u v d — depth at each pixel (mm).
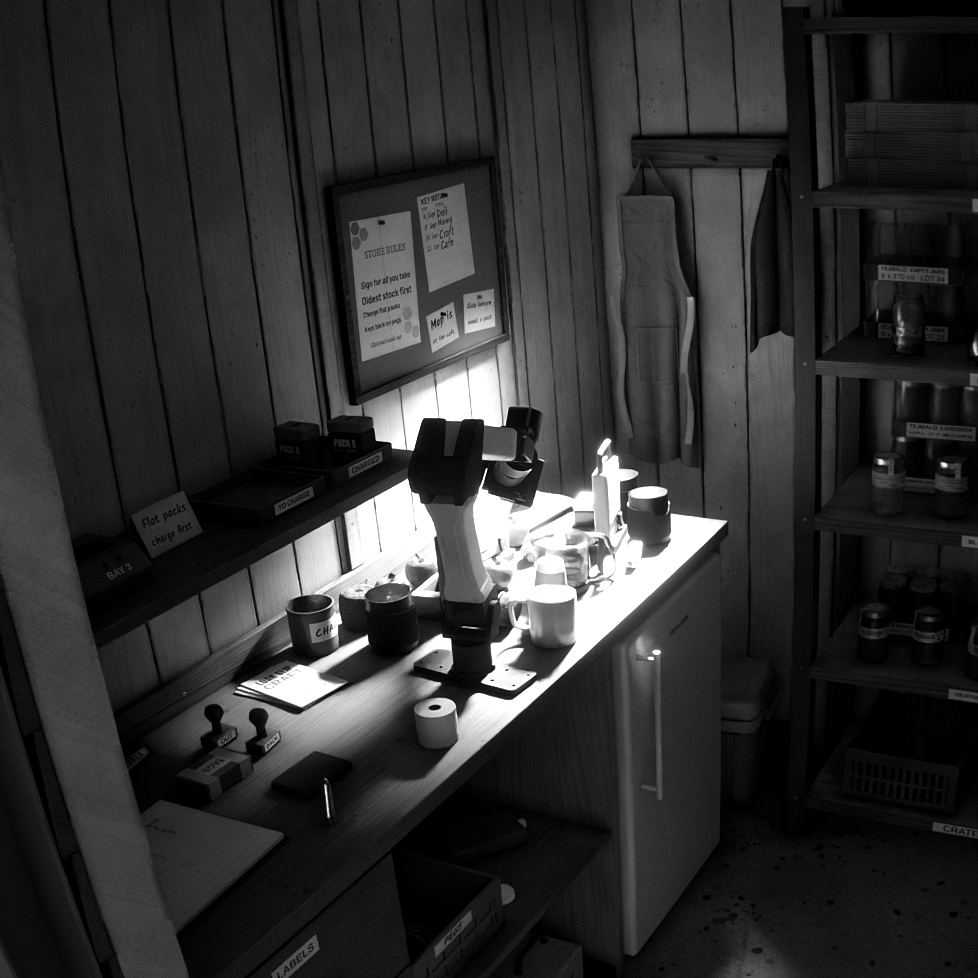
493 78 2522
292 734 1869
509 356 2736
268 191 2002
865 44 2549
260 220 1996
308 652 2112
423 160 2364
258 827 1609
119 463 1803
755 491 3093
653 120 2866
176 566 1676
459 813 2428
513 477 2167
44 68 1570
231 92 1894
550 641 2075
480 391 2650
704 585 2509
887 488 2531
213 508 1833
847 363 2437
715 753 2716
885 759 2742
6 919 959
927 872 2703
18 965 972
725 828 2967
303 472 1962
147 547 1706
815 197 2344
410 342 2383
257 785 1734
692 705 2543
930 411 2612
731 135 2786
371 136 2215
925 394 2609
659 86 2826
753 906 2665
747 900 2688
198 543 1755
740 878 2769
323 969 1517
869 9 2216
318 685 1998
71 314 1686
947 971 2368
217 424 1975
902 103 2302
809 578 2657
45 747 926
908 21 2120
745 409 3026
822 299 2816
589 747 2283
